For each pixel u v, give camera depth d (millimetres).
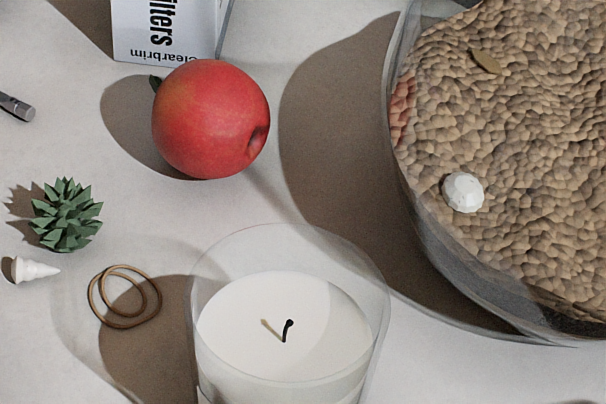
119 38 702
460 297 616
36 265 599
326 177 665
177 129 618
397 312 607
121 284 608
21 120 679
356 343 513
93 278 609
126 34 699
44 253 617
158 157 667
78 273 610
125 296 603
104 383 568
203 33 692
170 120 620
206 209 644
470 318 607
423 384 580
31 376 568
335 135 686
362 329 518
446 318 607
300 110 698
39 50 718
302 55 729
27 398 560
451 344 596
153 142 674
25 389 563
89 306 597
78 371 572
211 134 615
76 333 586
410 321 604
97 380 569
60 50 719
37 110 685
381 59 731
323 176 665
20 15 739
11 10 741
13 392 561
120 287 606
